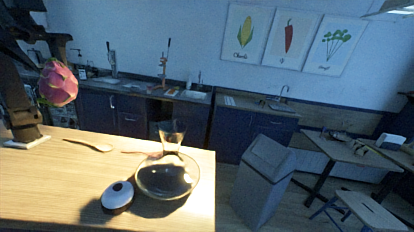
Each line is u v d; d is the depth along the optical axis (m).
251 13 2.003
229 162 2.333
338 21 1.995
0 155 0.571
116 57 2.116
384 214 1.360
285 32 2.063
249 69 2.275
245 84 2.359
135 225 0.413
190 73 2.253
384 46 2.091
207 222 0.446
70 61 2.374
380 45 2.088
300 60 2.181
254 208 1.413
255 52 2.172
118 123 2.028
